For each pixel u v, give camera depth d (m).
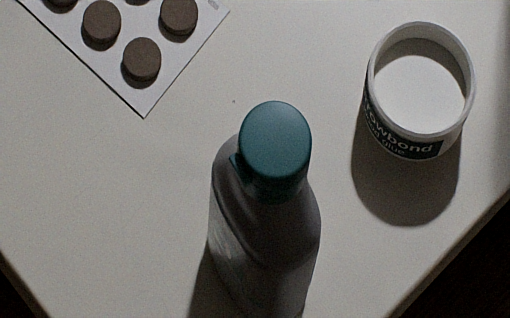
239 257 0.743
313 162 0.835
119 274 0.808
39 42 0.849
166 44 0.852
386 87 0.828
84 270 0.808
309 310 0.808
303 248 0.719
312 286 0.812
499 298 1.615
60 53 0.848
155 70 0.841
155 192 0.824
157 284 0.807
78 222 0.816
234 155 0.678
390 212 0.829
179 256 0.813
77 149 0.830
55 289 0.803
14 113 0.834
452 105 0.827
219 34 0.857
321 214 0.826
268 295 0.754
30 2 0.855
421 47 0.837
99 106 0.839
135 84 0.843
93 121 0.835
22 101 0.837
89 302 0.802
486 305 1.612
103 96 0.841
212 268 0.812
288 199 0.692
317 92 0.849
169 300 0.805
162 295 0.806
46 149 0.828
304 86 0.850
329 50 0.858
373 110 0.819
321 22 0.863
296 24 0.862
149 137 0.834
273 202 0.691
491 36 0.867
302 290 0.770
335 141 0.840
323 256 0.818
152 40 0.847
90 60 0.846
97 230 0.815
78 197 0.821
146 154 0.831
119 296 0.804
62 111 0.836
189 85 0.846
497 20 0.871
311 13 0.865
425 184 0.835
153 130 0.836
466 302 1.612
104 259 0.810
